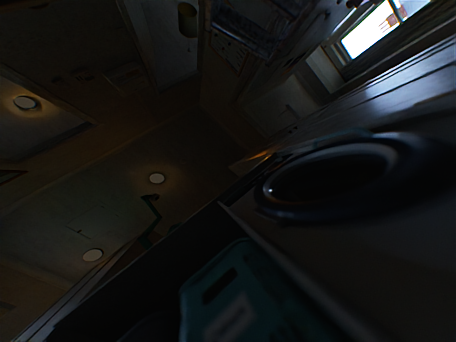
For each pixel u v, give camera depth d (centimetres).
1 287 160.4
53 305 102.1
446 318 10.6
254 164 127.0
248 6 96.6
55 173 179.8
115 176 219.8
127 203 224.8
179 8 195.4
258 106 297.5
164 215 241.7
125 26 91.2
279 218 29.8
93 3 74.2
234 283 27.5
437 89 32.6
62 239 200.5
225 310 23.8
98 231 212.4
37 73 85.0
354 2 111.2
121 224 222.4
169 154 243.8
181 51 249.4
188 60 253.2
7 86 183.2
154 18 236.0
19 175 143.9
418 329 10.9
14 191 162.6
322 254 20.2
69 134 142.8
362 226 20.2
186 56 252.1
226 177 276.0
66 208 201.7
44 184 185.9
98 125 151.7
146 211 233.2
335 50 300.7
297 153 69.5
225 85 175.5
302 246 23.2
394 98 45.3
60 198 199.7
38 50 76.9
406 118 33.6
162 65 240.0
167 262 67.2
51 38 76.0
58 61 86.0
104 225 214.7
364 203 19.5
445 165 17.6
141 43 116.5
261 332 18.6
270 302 21.1
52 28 73.1
